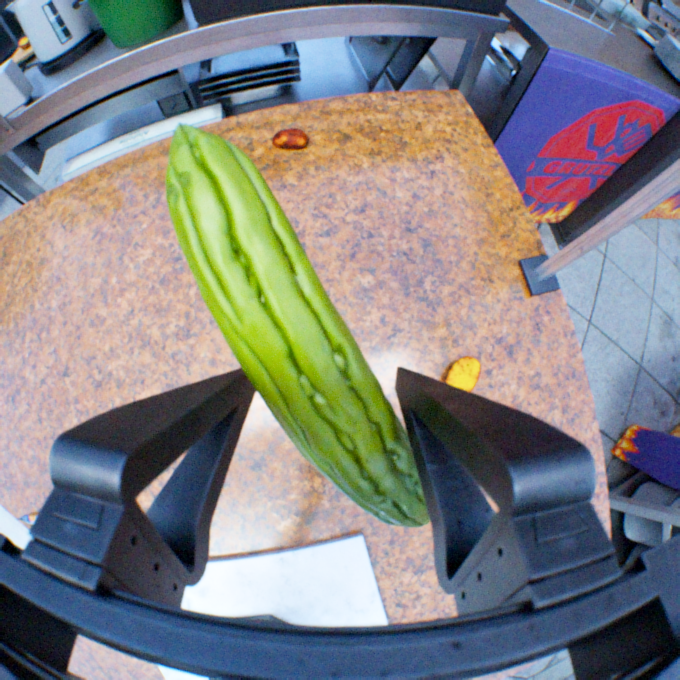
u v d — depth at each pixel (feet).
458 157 1.707
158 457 0.198
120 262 1.517
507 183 1.690
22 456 1.287
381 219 1.602
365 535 1.322
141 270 1.511
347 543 1.270
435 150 1.709
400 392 0.390
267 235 0.282
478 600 0.175
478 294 1.547
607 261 4.271
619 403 3.846
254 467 1.363
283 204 1.600
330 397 0.309
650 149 2.229
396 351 1.480
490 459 0.186
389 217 1.606
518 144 2.418
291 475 1.363
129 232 1.551
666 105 1.625
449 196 1.648
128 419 0.210
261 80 2.216
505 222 1.635
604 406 3.830
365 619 1.195
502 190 1.677
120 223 1.560
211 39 1.328
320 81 2.593
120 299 1.479
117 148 2.141
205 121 2.195
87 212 1.572
